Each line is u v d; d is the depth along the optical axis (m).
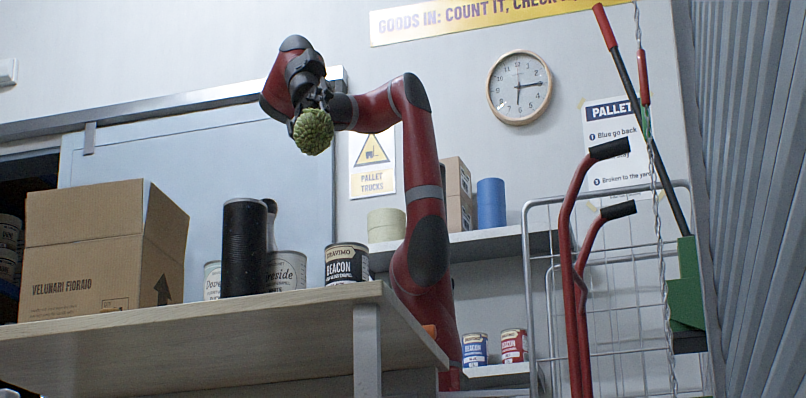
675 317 2.944
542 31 4.569
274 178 4.628
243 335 2.258
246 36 4.955
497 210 4.145
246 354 2.405
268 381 2.657
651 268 4.146
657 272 4.136
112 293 2.454
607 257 4.204
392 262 2.812
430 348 2.426
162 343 2.292
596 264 4.056
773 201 1.199
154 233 2.541
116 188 2.523
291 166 4.624
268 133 4.703
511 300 4.253
